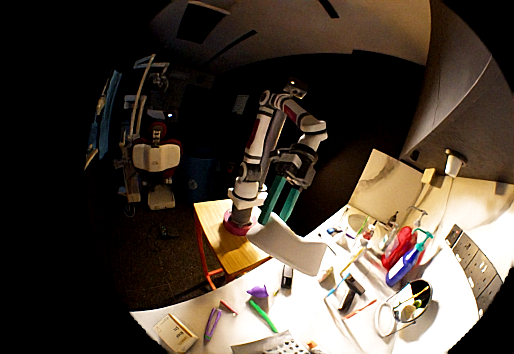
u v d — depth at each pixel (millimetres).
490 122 58
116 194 542
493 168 116
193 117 5567
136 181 769
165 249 778
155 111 1047
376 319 272
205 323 135
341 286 434
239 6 524
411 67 879
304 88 503
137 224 670
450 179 519
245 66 2572
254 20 869
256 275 373
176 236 1007
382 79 1092
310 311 302
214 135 3458
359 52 1159
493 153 91
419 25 311
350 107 1318
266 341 116
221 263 386
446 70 127
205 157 1857
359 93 1248
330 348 171
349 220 1192
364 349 155
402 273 430
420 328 125
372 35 789
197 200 1579
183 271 737
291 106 374
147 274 386
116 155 773
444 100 158
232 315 204
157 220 970
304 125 325
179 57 1615
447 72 123
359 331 234
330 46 1289
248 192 535
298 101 1786
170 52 1144
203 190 1612
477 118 88
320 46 1355
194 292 630
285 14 766
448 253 282
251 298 285
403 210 1093
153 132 638
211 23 562
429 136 274
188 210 1466
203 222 513
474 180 275
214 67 2785
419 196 994
